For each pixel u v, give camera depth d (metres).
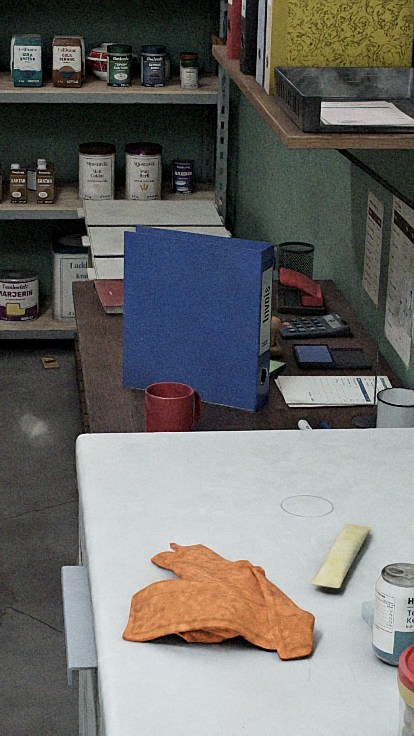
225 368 2.880
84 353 3.168
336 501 2.253
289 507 2.229
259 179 4.806
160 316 2.907
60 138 5.533
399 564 1.835
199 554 2.017
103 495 2.251
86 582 2.047
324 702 1.746
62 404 4.986
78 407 4.965
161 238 2.859
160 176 5.320
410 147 2.545
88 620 1.952
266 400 2.919
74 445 4.671
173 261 2.862
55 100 5.107
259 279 2.798
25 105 5.481
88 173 5.262
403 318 2.888
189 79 5.175
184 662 1.819
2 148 5.521
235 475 2.331
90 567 2.054
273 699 1.749
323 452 2.423
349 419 2.863
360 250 3.411
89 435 2.463
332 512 2.217
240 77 3.050
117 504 2.224
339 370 3.112
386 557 2.088
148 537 2.126
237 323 2.842
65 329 5.364
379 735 1.686
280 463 2.378
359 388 3.005
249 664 1.819
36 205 5.239
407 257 3.002
